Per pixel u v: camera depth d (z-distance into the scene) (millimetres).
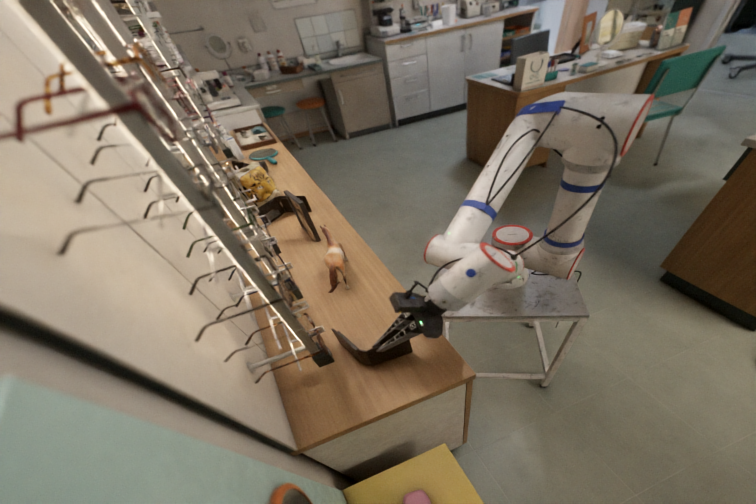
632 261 2069
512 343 1739
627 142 649
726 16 3433
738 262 1551
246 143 1949
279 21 3349
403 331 697
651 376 1536
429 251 712
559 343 1709
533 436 1404
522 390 1552
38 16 258
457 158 3321
